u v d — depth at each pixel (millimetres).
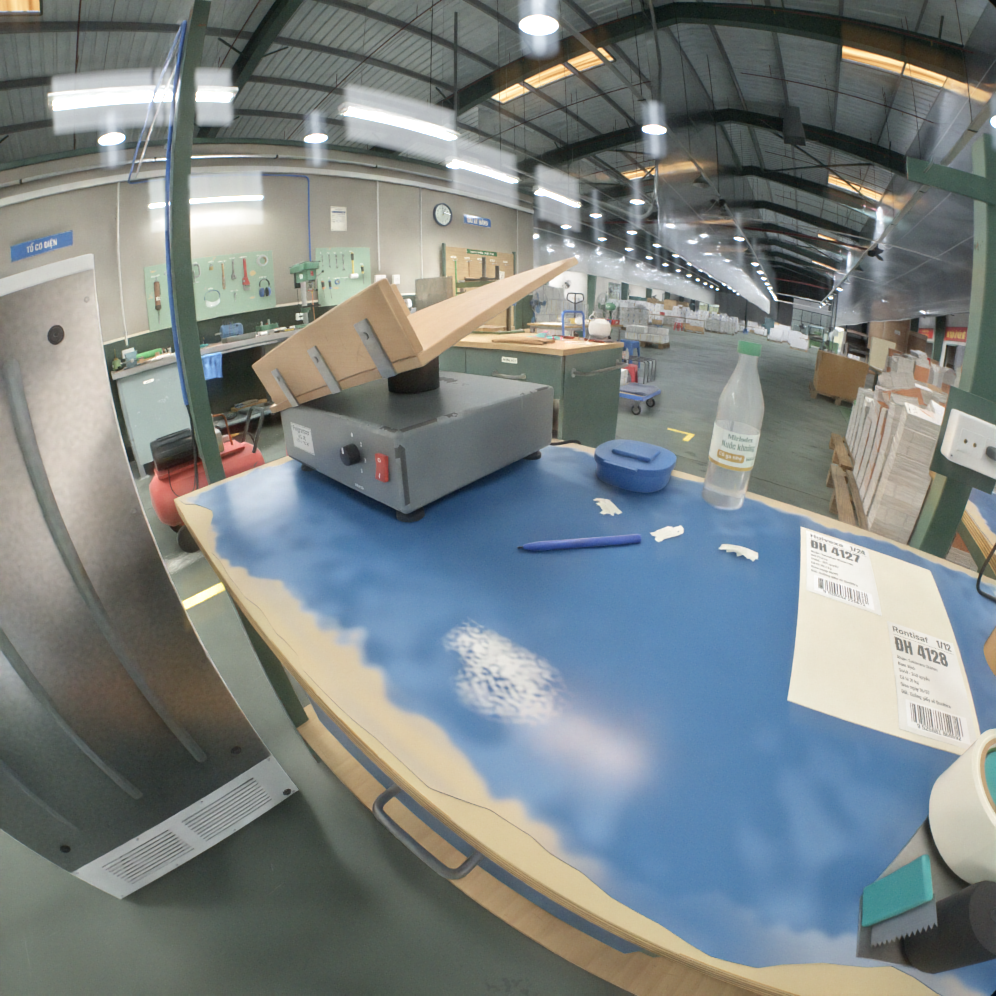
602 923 136
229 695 613
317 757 882
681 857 158
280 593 374
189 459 1707
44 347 279
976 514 467
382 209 4235
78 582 375
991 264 225
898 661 242
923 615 283
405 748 237
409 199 4450
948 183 220
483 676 293
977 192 191
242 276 3306
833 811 153
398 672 296
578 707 265
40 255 1682
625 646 315
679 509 521
